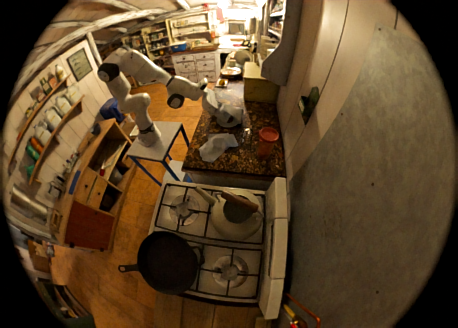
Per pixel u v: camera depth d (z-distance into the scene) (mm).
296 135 557
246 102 968
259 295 368
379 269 79
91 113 1113
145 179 1661
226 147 702
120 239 1222
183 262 430
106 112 1211
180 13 1675
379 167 137
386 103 106
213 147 701
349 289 118
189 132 2076
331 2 108
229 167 679
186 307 352
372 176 153
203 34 2287
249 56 1218
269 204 523
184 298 376
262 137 567
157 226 511
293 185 548
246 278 425
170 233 457
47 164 546
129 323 585
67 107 645
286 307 260
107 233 1108
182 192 623
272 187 511
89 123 1119
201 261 445
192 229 535
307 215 386
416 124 52
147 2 994
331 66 249
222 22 2007
